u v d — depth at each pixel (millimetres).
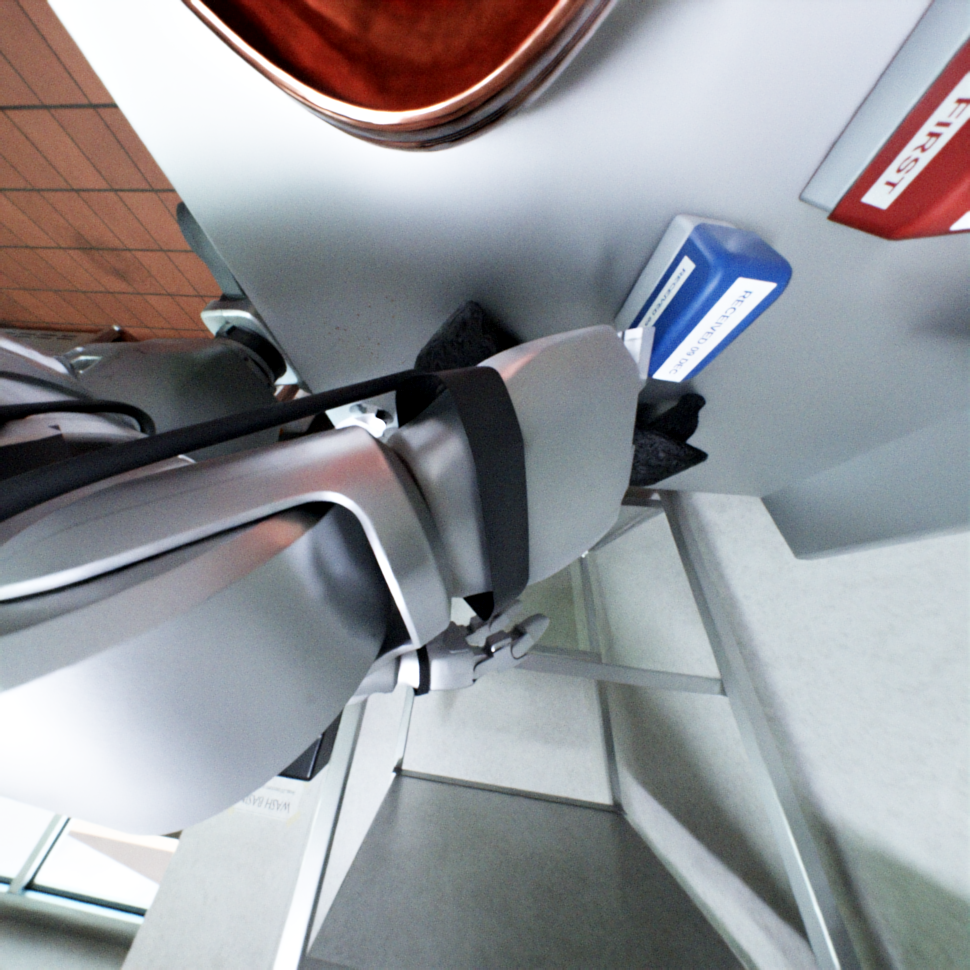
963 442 228
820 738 321
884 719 274
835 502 306
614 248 161
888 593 278
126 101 133
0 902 808
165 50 119
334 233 170
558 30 60
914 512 250
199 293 1053
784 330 190
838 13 96
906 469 257
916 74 95
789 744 350
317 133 135
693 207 143
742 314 121
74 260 996
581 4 58
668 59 108
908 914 249
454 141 85
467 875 393
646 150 128
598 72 112
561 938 327
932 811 242
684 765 508
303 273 193
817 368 212
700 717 483
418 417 66
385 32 100
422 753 876
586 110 120
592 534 88
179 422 268
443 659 235
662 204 143
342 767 319
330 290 201
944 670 242
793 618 358
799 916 325
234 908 716
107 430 71
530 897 372
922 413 236
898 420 246
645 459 236
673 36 103
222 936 693
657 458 231
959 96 85
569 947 318
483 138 130
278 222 168
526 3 91
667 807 539
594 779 829
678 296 131
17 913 797
